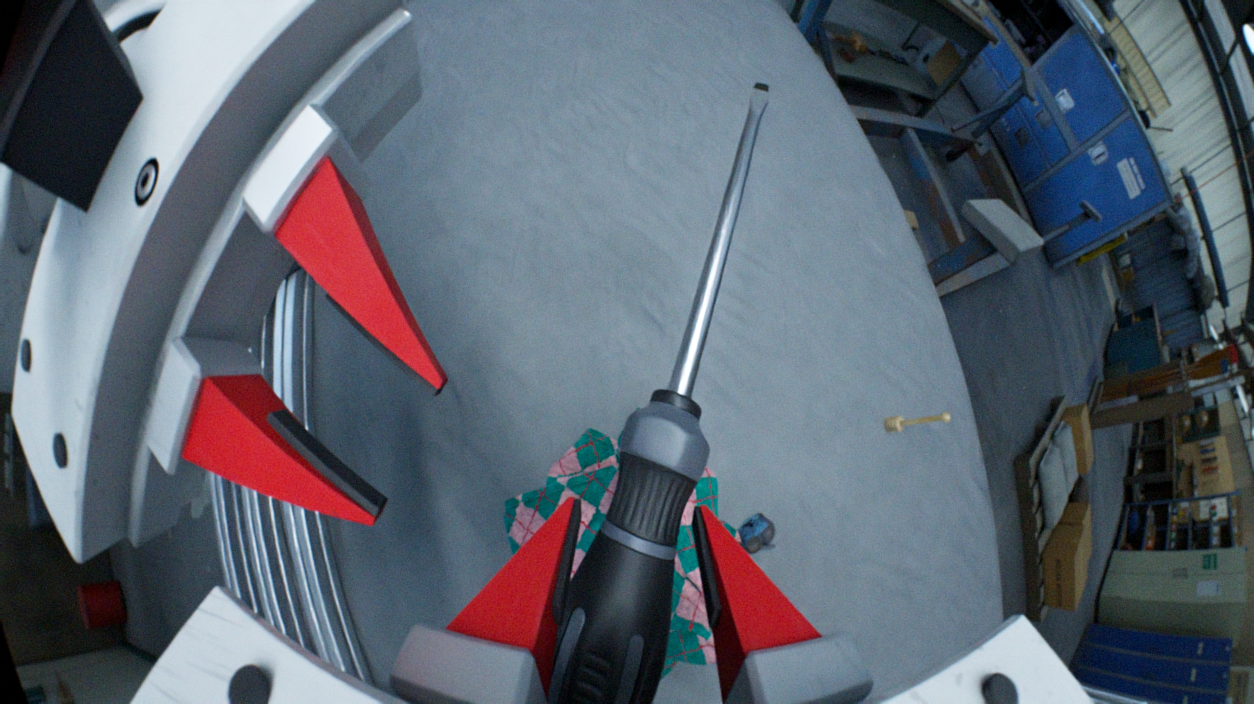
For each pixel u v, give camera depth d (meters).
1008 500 1.316
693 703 0.292
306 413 0.255
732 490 0.358
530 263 0.369
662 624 0.072
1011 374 1.527
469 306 0.343
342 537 0.249
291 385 0.236
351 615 0.229
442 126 0.386
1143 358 1.664
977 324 1.521
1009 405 1.464
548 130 0.415
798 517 0.365
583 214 0.396
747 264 0.426
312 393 0.271
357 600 0.237
